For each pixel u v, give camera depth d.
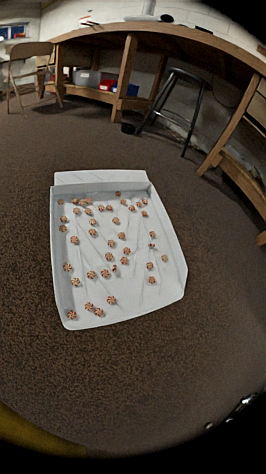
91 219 0.452
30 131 0.773
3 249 0.374
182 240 0.466
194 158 0.862
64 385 0.181
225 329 0.271
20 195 0.486
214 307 0.329
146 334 0.292
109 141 0.760
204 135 0.923
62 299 0.328
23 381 0.162
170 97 0.906
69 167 0.592
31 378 0.176
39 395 0.139
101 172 0.500
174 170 0.699
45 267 0.369
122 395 0.167
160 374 0.208
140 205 0.508
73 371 0.216
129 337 0.287
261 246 0.514
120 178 0.504
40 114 0.981
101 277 0.373
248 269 0.417
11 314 0.280
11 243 0.388
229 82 0.341
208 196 0.637
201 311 0.326
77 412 0.111
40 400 0.125
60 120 0.897
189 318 0.315
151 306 0.338
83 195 0.514
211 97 0.603
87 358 0.245
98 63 0.984
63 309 0.314
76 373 0.213
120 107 0.809
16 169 0.560
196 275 0.397
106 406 0.136
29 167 0.572
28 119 0.909
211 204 0.605
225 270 0.412
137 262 0.406
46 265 0.372
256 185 0.457
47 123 0.855
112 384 0.195
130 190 0.554
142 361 0.242
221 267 0.418
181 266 0.384
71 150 0.666
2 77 1.299
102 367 0.231
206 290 0.367
